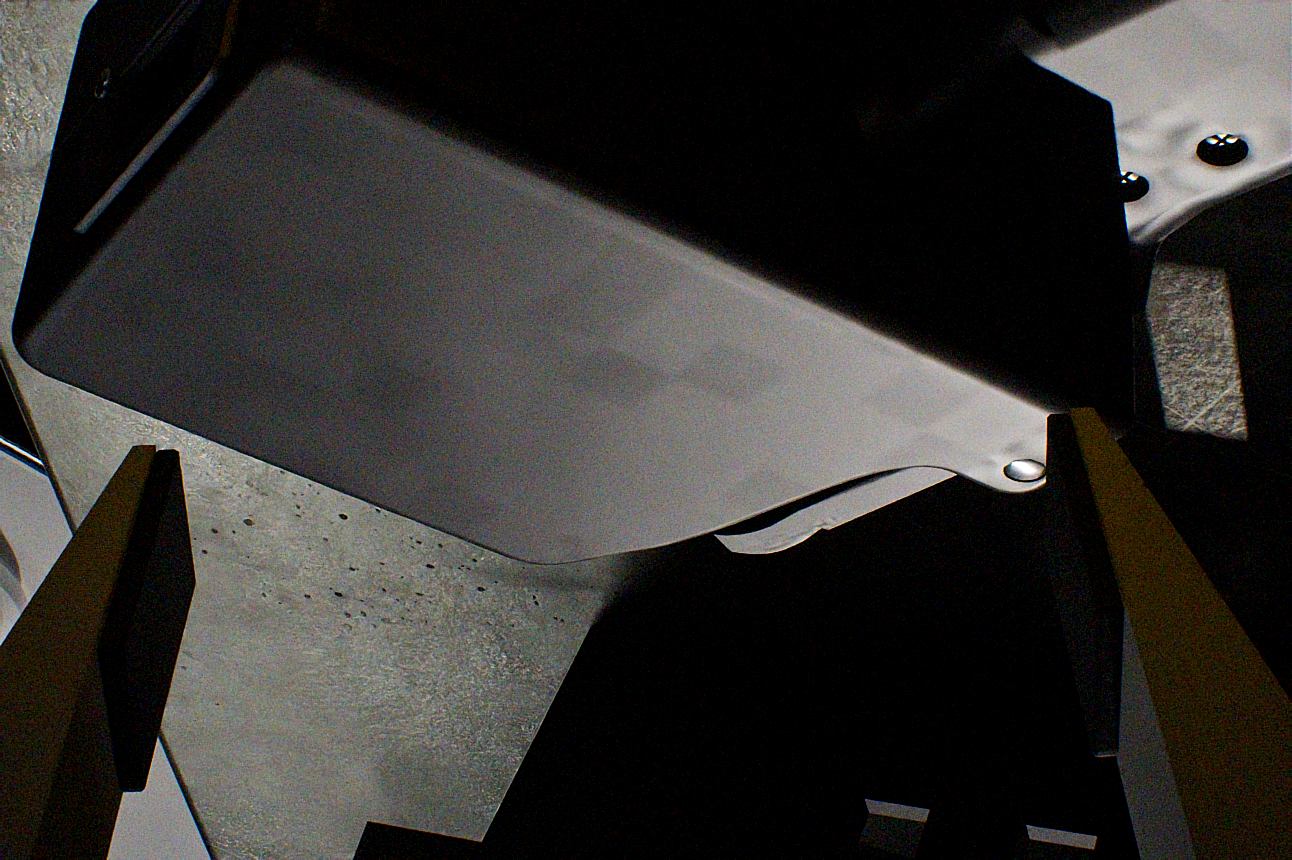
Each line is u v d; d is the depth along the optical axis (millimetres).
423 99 294
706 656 465
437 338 328
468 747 506
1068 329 331
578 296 319
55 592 229
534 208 306
